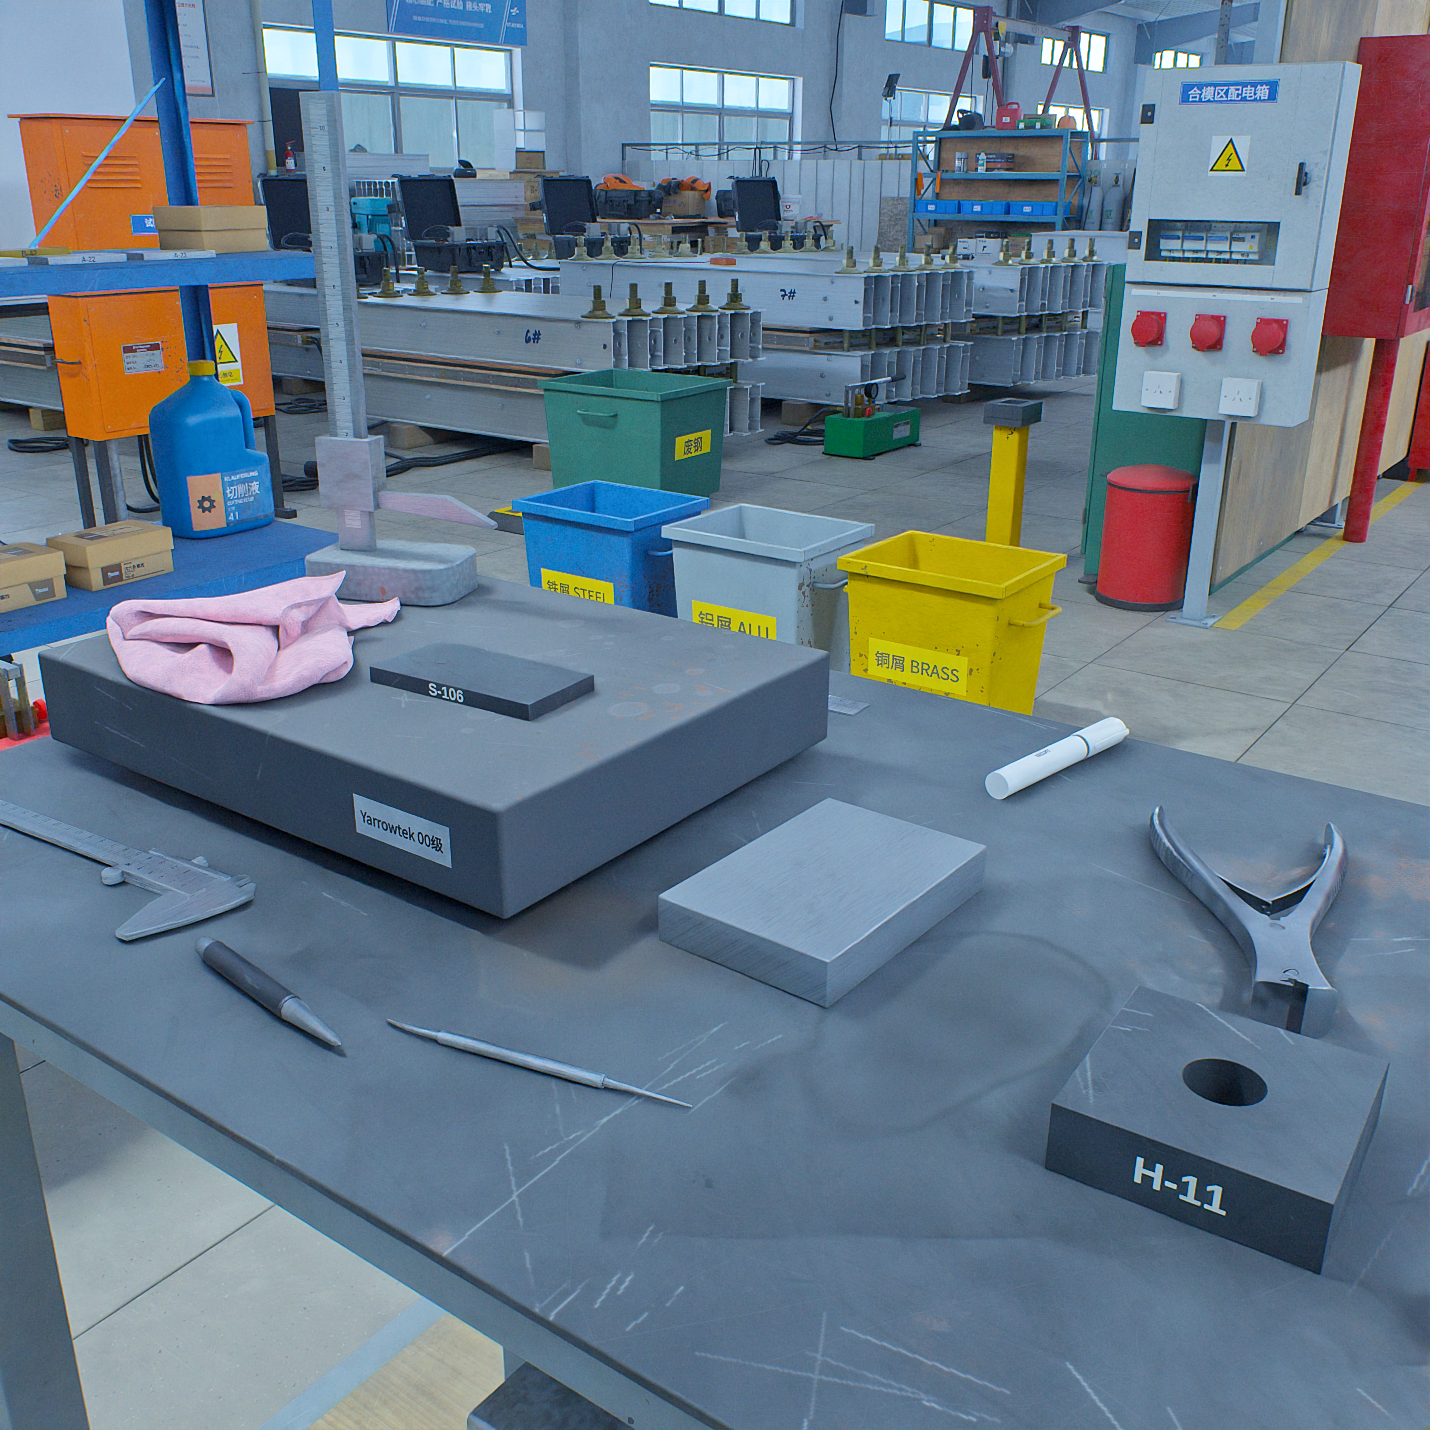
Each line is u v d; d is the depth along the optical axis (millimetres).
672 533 3071
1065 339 7841
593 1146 552
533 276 8971
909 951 692
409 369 6248
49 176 4224
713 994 655
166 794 862
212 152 4572
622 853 790
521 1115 570
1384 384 4628
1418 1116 572
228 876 747
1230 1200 500
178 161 2439
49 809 841
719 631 936
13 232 5044
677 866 776
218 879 747
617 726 774
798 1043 618
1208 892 719
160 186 4453
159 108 2391
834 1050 613
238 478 2446
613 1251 498
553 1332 469
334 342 968
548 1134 559
